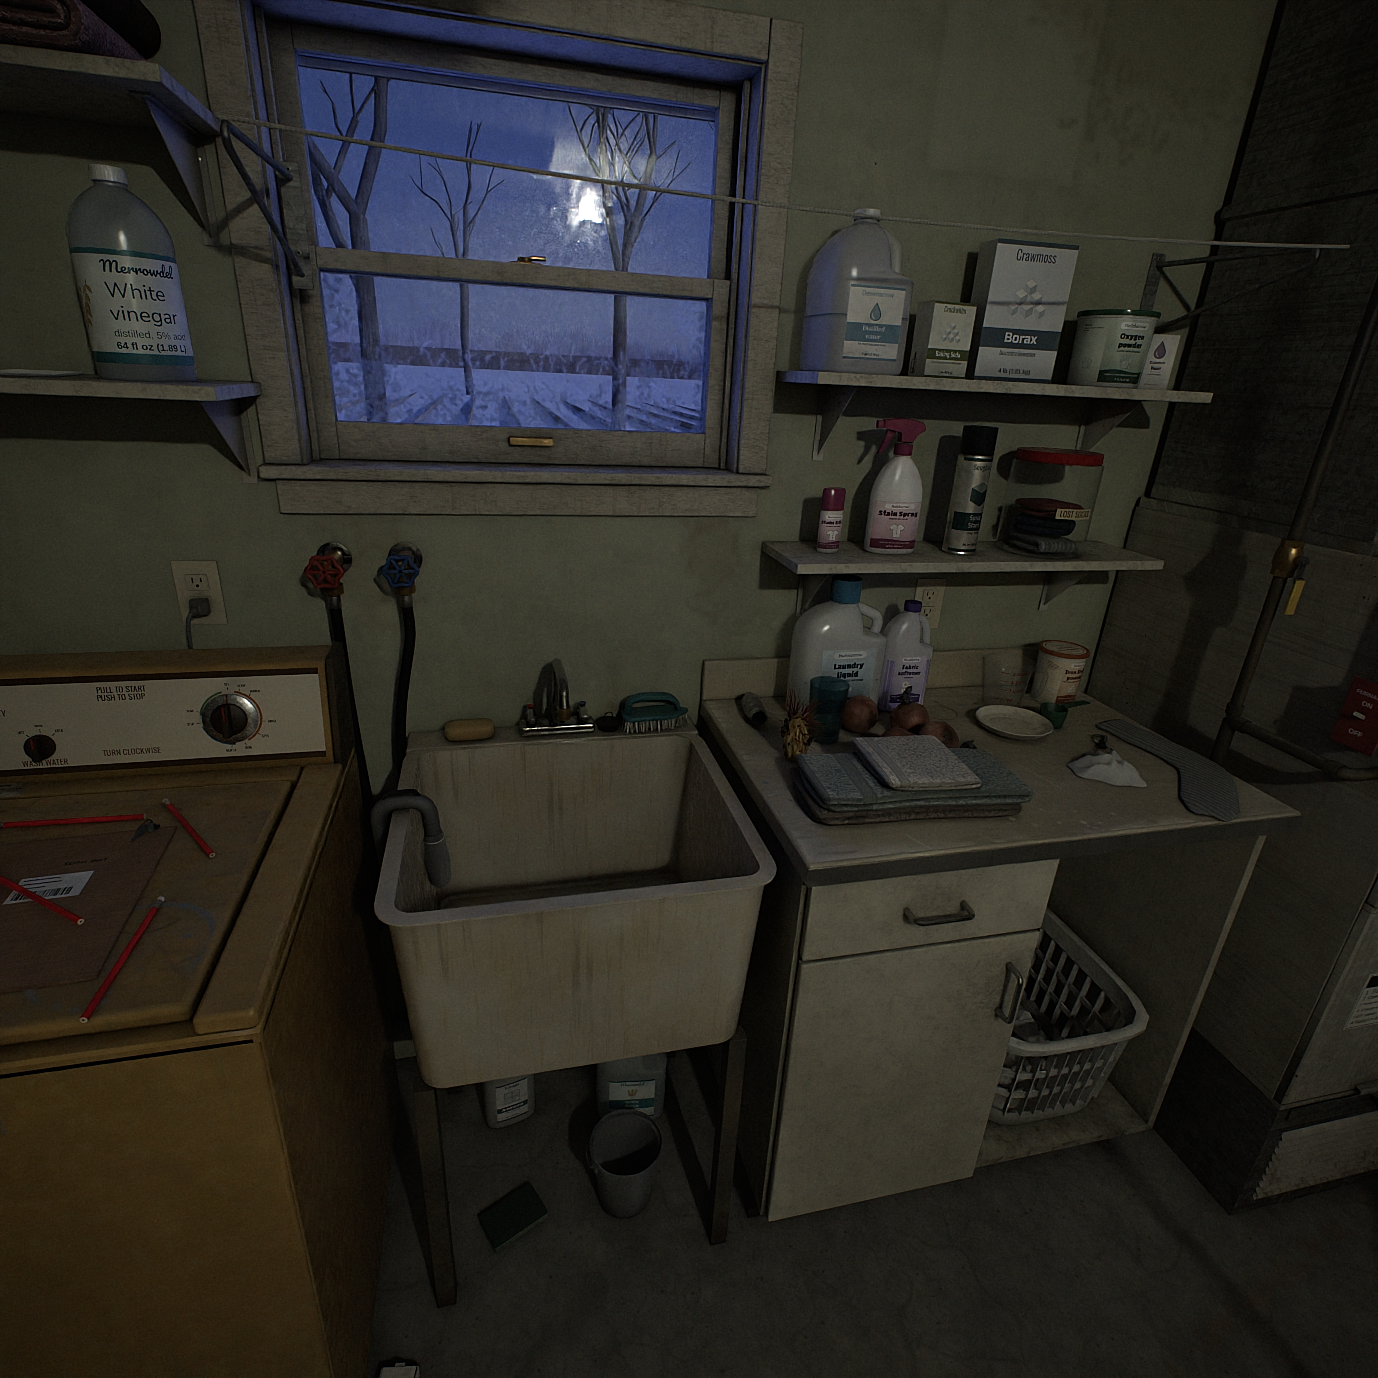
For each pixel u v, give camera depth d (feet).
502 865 5.162
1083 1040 4.938
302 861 3.345
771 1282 4.667
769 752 4.705
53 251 3.698
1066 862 6.054
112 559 4.250
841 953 3.967
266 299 3.931
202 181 3.718
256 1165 2.815
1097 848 4.037
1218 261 4.995
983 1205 5.169
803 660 4.985
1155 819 4.185
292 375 4.122
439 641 4.853
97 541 4.201
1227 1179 5.187
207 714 3.951
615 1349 4.310
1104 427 5.173
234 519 4.318
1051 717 5.200
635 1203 4.923
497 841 5.094
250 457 4.207
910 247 4.626
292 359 4.099
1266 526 4.723
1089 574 5.836
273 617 4.564
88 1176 2.660
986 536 5.501
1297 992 4.664
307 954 3.266
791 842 3.835
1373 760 4.199
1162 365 4.939
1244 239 4.820
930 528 5.371
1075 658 5.439
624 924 3.653
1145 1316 4.597
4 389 3.198
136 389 3.305
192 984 2.664
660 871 5.478
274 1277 3.049
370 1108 4.496
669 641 5.226
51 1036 2.492
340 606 4.458
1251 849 4.548
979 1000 4.367
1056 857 3.990
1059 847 3.967
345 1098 3.857
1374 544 4.156
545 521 4.727
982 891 4.040
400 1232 4.830
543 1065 3.930
